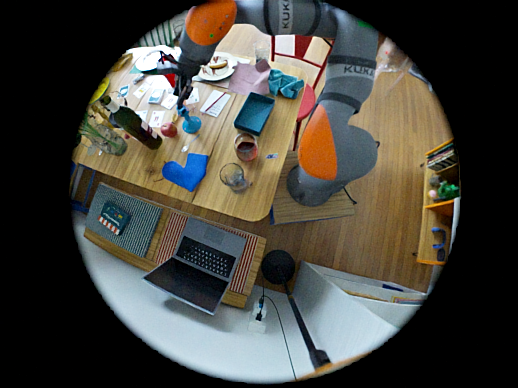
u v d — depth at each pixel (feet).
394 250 4.339
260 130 2.269
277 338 2.159
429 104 5.561
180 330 1.731
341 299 1.927
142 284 2.414
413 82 5.797
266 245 4.368
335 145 1.426
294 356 1.817
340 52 1.270
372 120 5.274
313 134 1.494
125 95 2.535
